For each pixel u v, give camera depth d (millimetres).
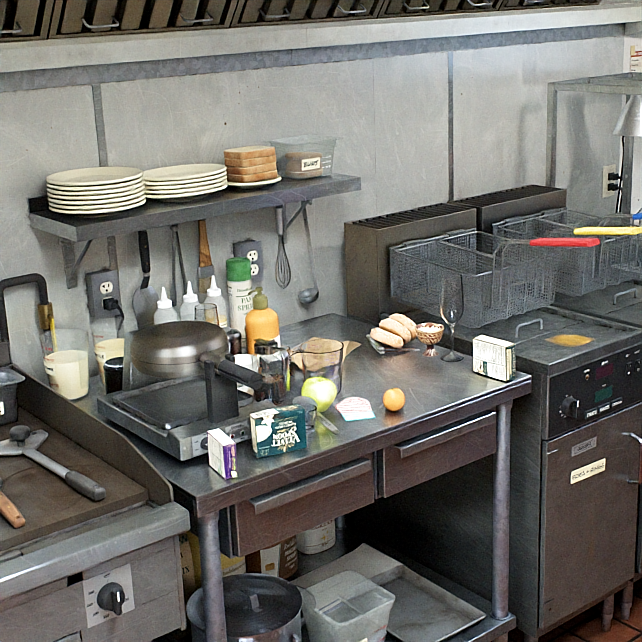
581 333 2875
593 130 3863
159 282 2862
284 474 2154
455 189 3486
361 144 3200
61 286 2687
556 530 2767
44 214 2564
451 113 3403
